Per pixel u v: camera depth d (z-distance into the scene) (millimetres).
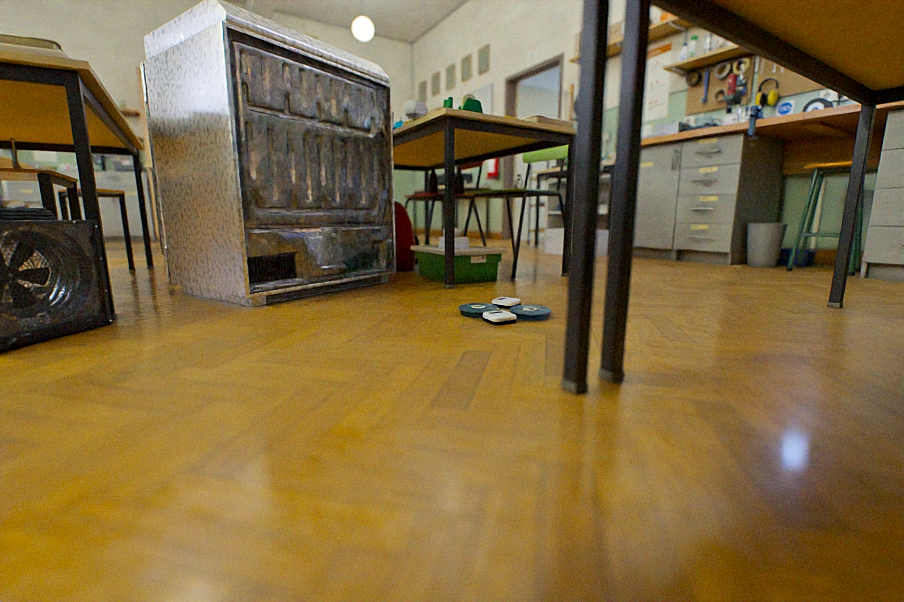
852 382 763
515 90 5309
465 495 456
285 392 725
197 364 862
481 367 847
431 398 702
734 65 3012
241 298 1446
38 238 994
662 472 496
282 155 1428
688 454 533
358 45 6713
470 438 575
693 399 696
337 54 1579
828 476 484
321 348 969
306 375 803
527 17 4811
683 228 2840
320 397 705
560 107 4526
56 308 1039
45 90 1266
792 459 520
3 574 347
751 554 372
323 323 1198
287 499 449
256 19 1322
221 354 925
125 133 1933
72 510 427
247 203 1346
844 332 1099
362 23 5068
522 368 841
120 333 1091
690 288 1790
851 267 2173
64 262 1110
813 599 326
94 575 349
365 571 357
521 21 4900
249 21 1278
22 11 4671
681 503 441
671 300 1530
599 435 582
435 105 6736
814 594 331
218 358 899
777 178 2797
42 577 345
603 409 661
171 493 456
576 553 376
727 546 382
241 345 991
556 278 2082
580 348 704
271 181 1413
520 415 641
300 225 1536
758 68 2941
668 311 1351
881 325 1170
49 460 516
